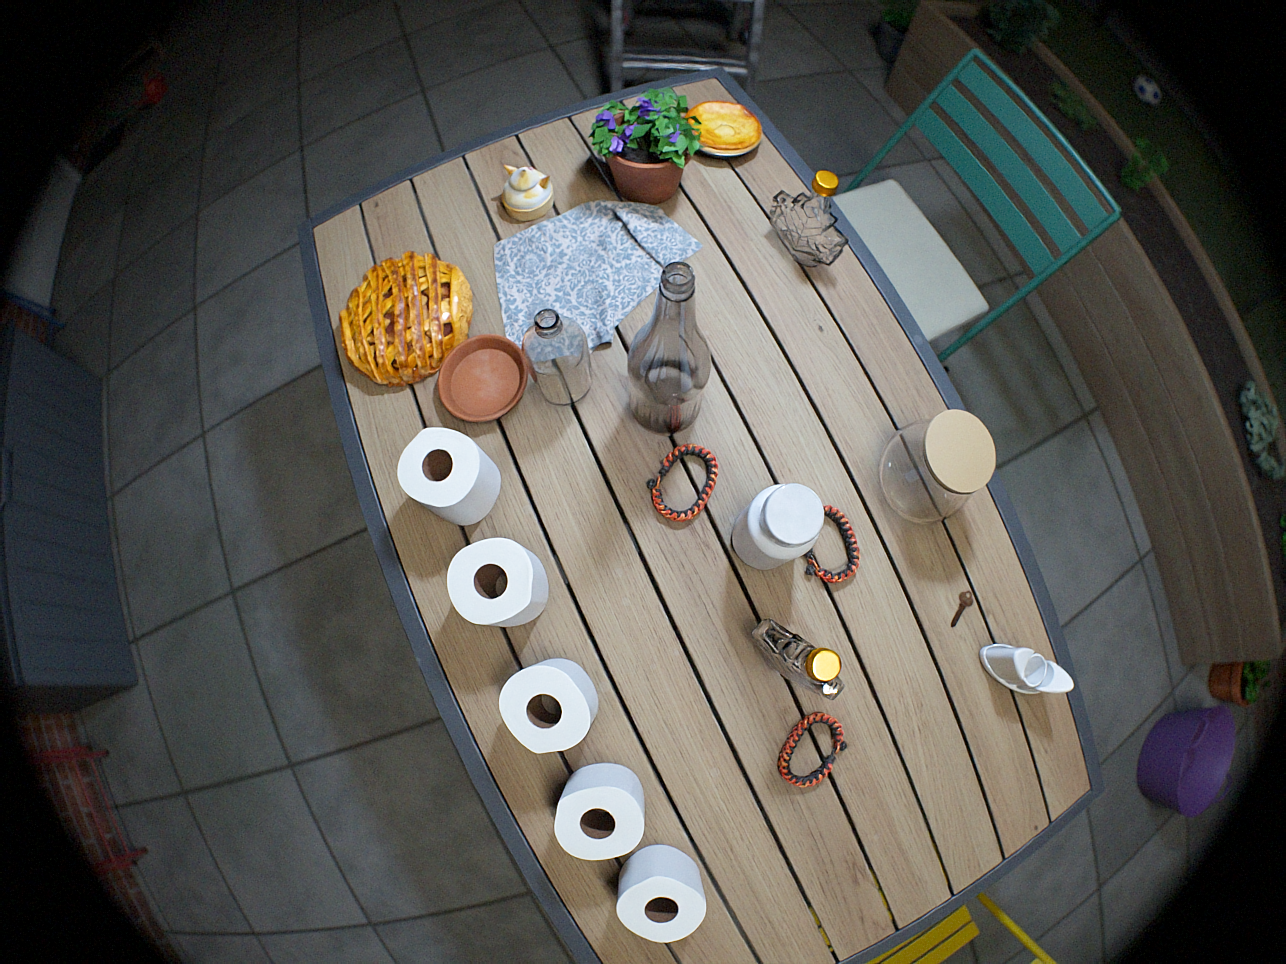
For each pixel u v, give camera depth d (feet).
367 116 5.914
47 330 5.411
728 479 2.492
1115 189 4.100
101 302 5.456
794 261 2.718
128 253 5.617
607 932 2.068
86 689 3.660
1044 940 3.884
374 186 2.835
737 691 2.309
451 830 4.305
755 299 2.675
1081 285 4.695
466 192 2.811
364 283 2.532
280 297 5.350
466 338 2.611
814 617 2.373
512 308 2.648
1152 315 3.896
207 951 3.739
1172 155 6.323
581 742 2.263
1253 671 3.889
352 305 2.466
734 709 2.293
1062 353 5.268
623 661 2.336
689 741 2.268
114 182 6.011
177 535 4.803
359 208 2.813
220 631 4.614
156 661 4.511
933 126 3.144
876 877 2.127
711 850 2.163
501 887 4.199
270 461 4.967
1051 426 5.090
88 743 4.228
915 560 2.420
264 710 4.471
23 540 3.214
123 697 4.399
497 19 6.331
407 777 4.397
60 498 3.962
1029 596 2.382
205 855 4.072
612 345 2.614
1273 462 3.129
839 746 2.221
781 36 6.246
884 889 2.099
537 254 2.704
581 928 2.072
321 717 4.485
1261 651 3.194
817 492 2.483
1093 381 5.071
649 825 2.187
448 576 2.067
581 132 2.902
